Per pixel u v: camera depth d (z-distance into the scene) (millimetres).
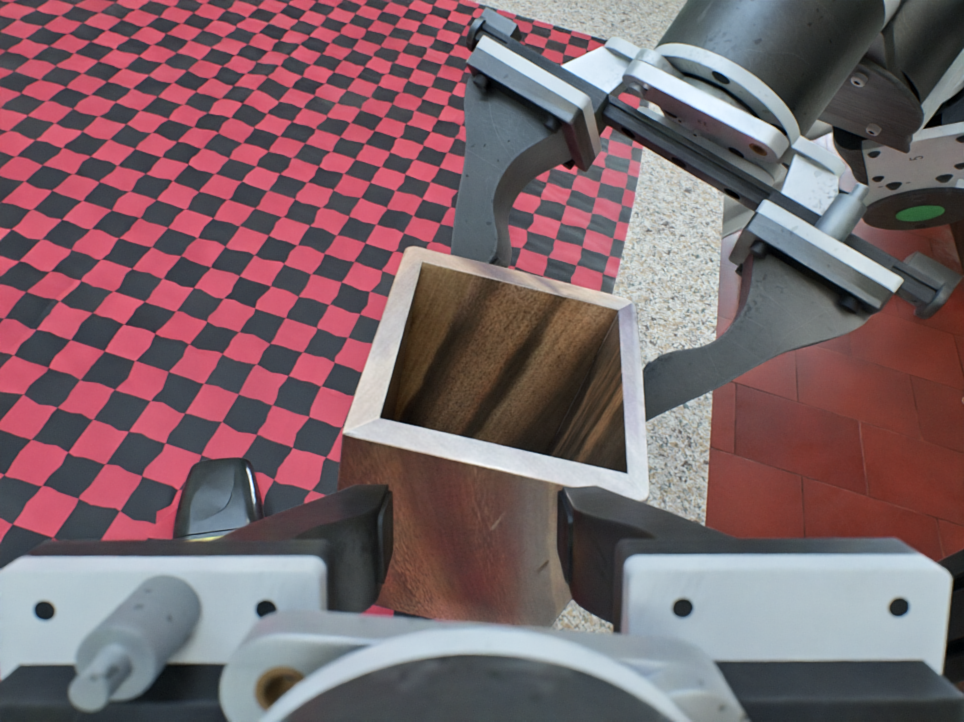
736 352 198
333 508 142
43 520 341
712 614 88
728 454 1428
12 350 394
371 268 481
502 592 207
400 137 578
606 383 205
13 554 329
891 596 88
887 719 82
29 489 349
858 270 181
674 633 88
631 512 140
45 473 355
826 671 86
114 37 598
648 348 479
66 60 567
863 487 1434
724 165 209
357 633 70
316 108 583
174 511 345
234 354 416
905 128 273
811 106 196
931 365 1694
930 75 256
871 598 88
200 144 528
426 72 646
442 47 678
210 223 482
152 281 442
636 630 88
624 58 220
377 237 501
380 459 162
